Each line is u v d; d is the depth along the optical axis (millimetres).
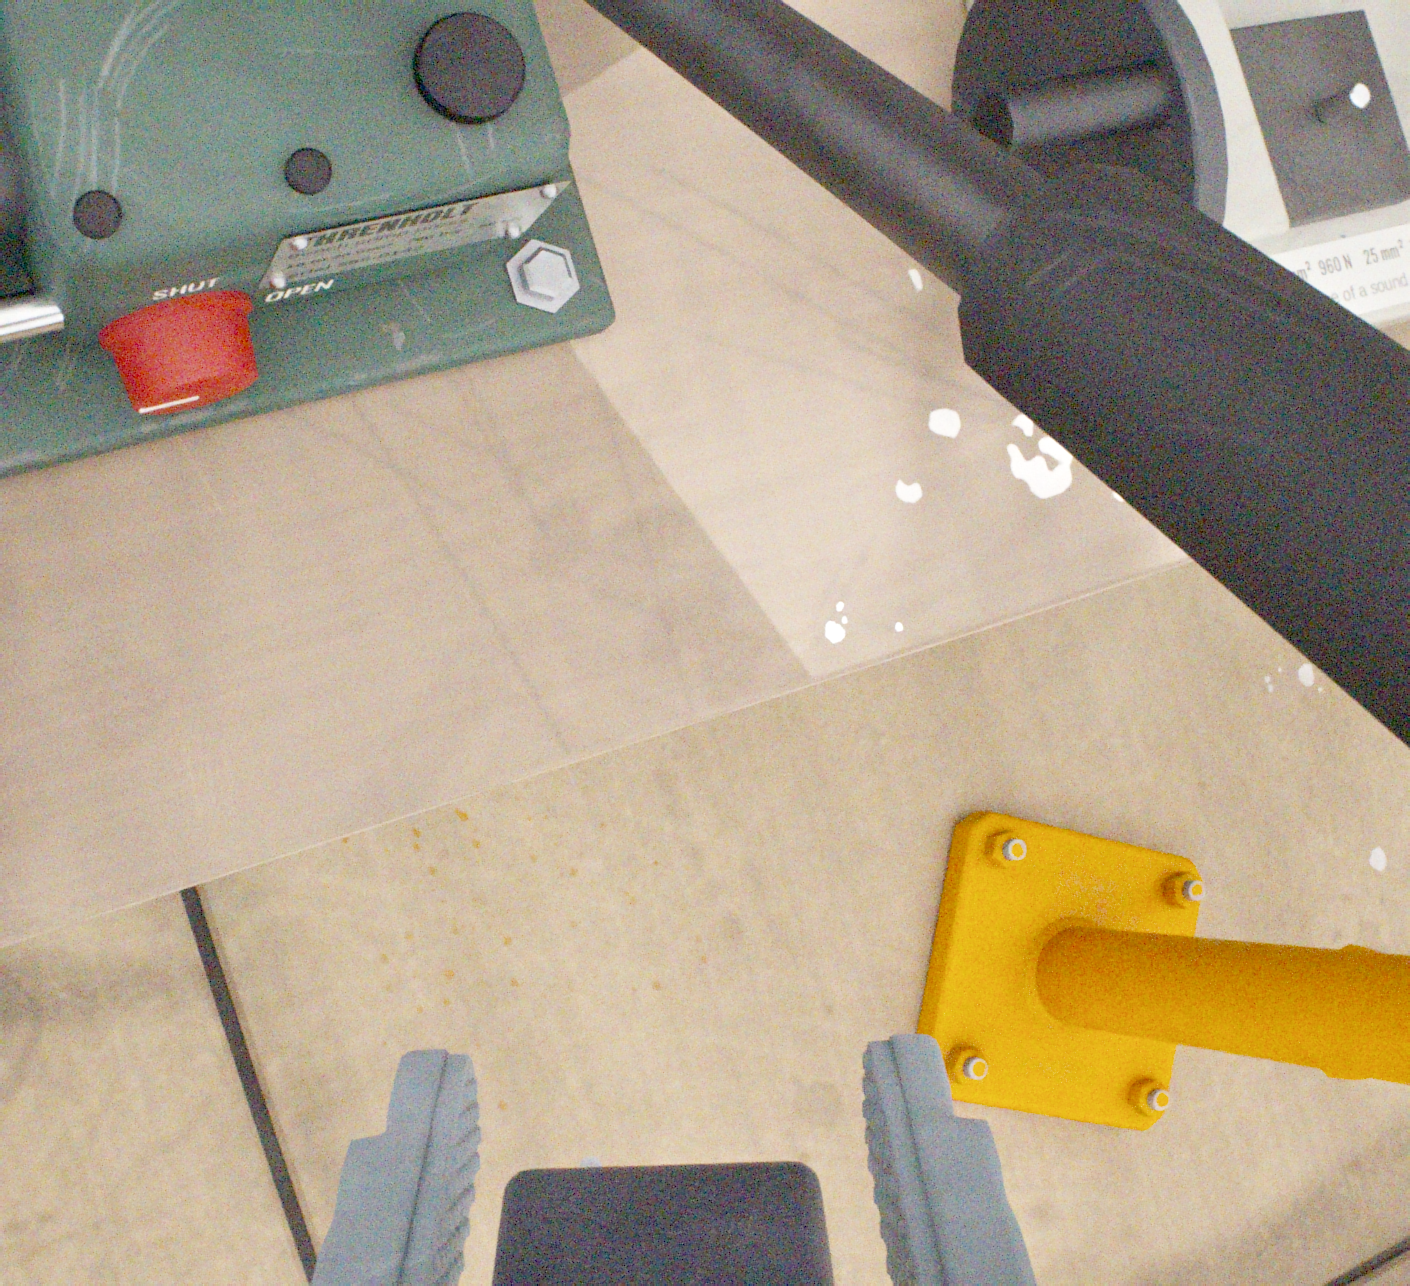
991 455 505
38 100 339
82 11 341
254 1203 1280
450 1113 259
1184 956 1309
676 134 479
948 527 499
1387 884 1665
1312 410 153
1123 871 1522
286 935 1305
